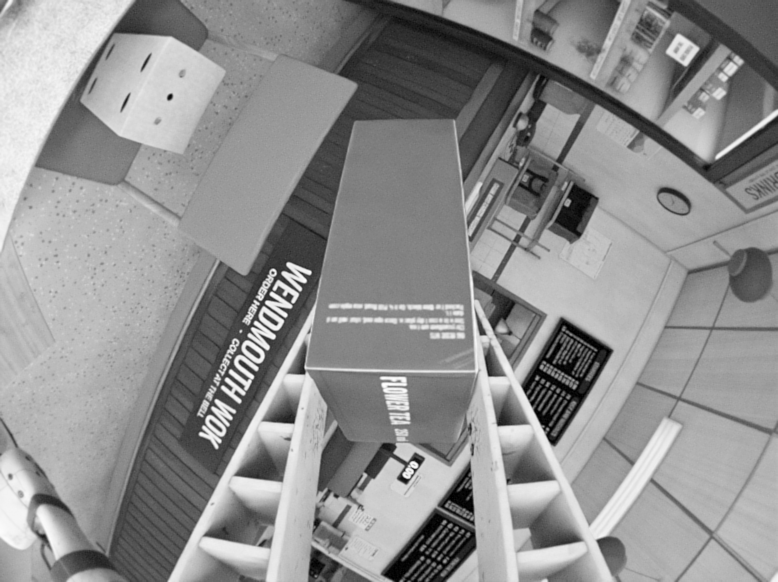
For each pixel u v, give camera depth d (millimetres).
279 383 97
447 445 8824
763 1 533
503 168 1706
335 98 624
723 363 2099
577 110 1885
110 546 1785
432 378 94
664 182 2411
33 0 169
